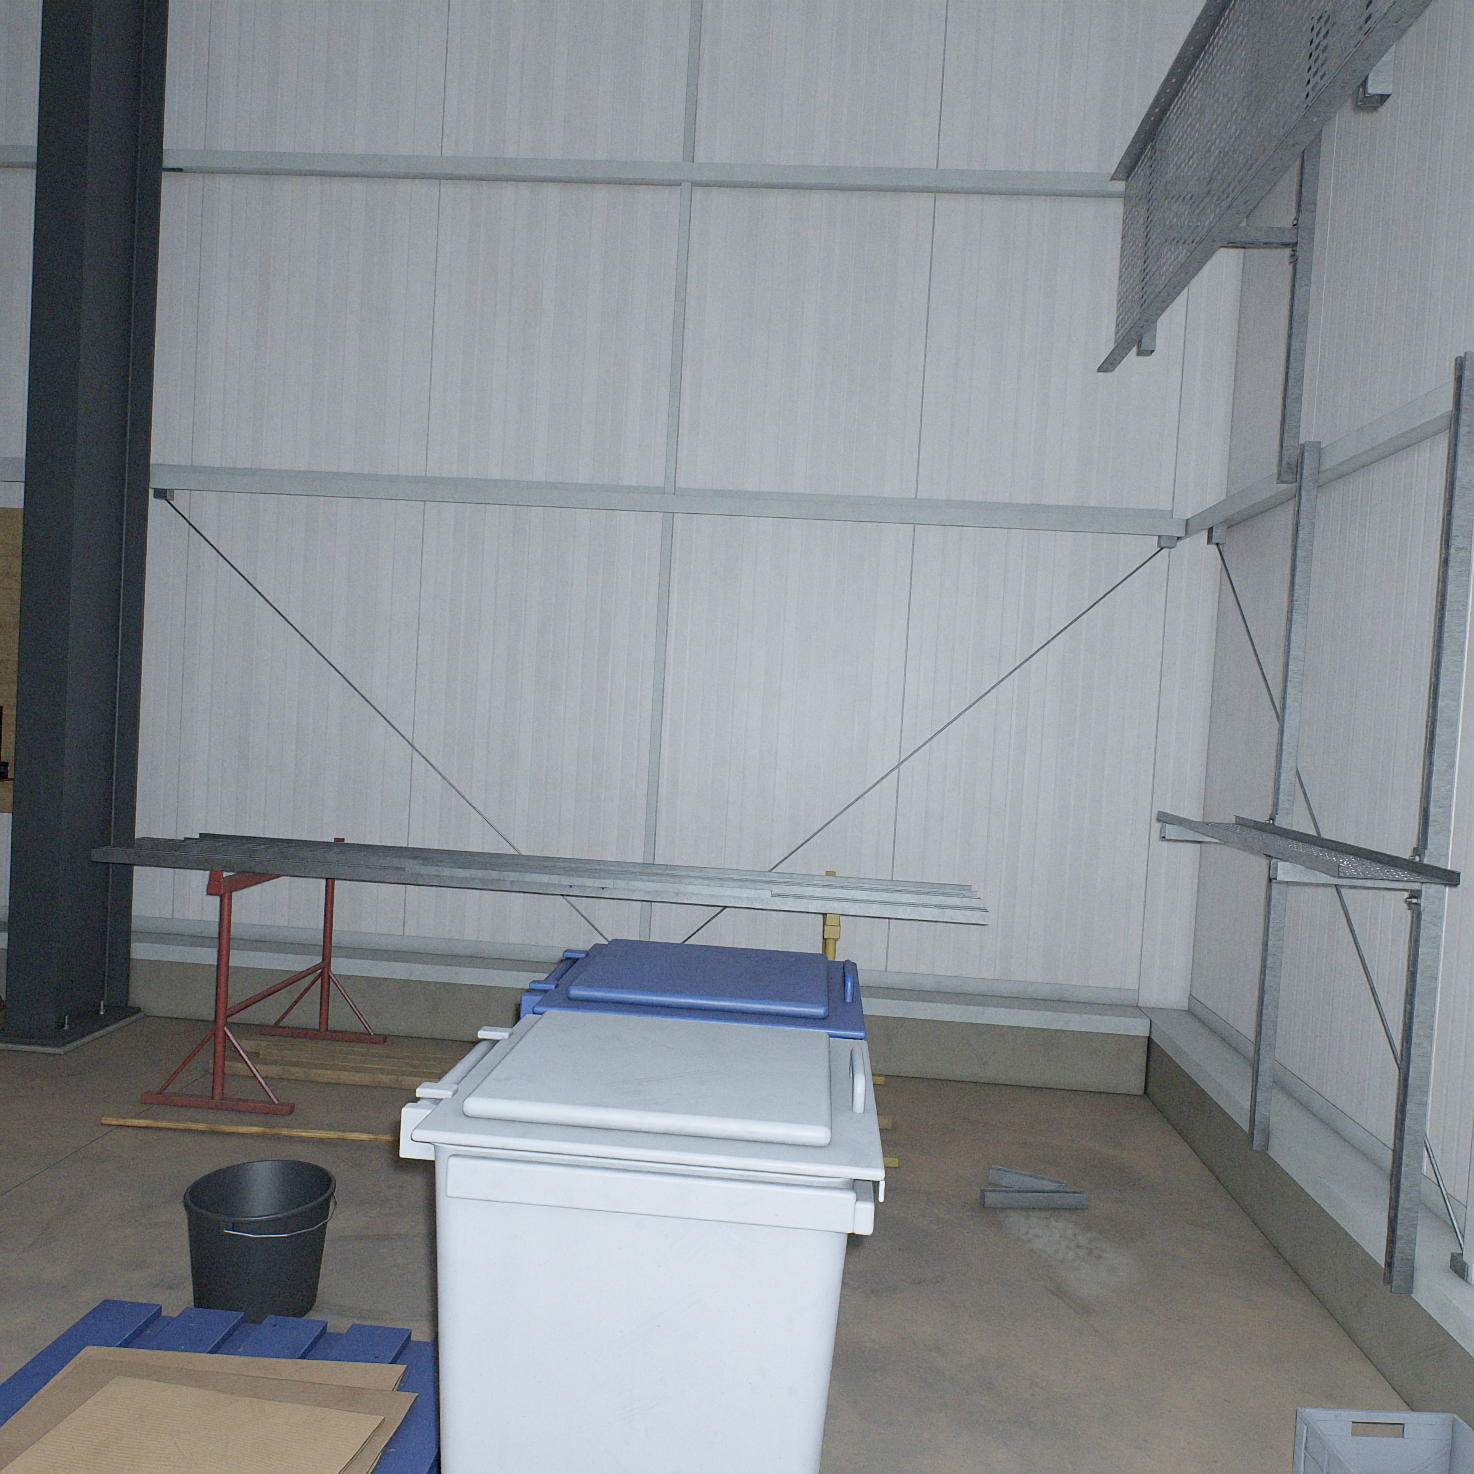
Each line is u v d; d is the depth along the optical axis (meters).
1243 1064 3.890
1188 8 4.493
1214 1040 4.173
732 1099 1.423
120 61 4.439
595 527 4.720
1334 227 3.671
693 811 4.727
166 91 4.794
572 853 4.768
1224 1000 4.220
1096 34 4.520
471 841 4.797
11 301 4.870
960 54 4.560
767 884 3.872
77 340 4.170
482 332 4.730
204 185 4.795
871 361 4.621
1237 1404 2.435
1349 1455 2.140
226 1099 3.764
